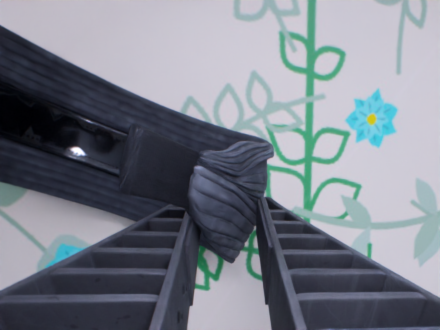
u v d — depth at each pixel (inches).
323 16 7.96
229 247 5.67
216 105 8.09
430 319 3.23
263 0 7.66
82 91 7.19
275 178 8.80
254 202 5.87
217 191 4.27
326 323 3.22
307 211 9.19
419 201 9.68
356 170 9.11
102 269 3.21
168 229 4.43
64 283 3.17
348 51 8.27
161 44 7.56
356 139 8.88
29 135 6.99
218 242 5.13
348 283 3.56
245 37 7.80
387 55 8.45
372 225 9.63
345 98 8.55
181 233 4.03
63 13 7.10
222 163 4.19
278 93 8.25
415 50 8.53
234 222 5.19
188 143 7.89
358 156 9.02
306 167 8.86
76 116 7.29
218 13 7.58
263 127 8.40
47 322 2.85
